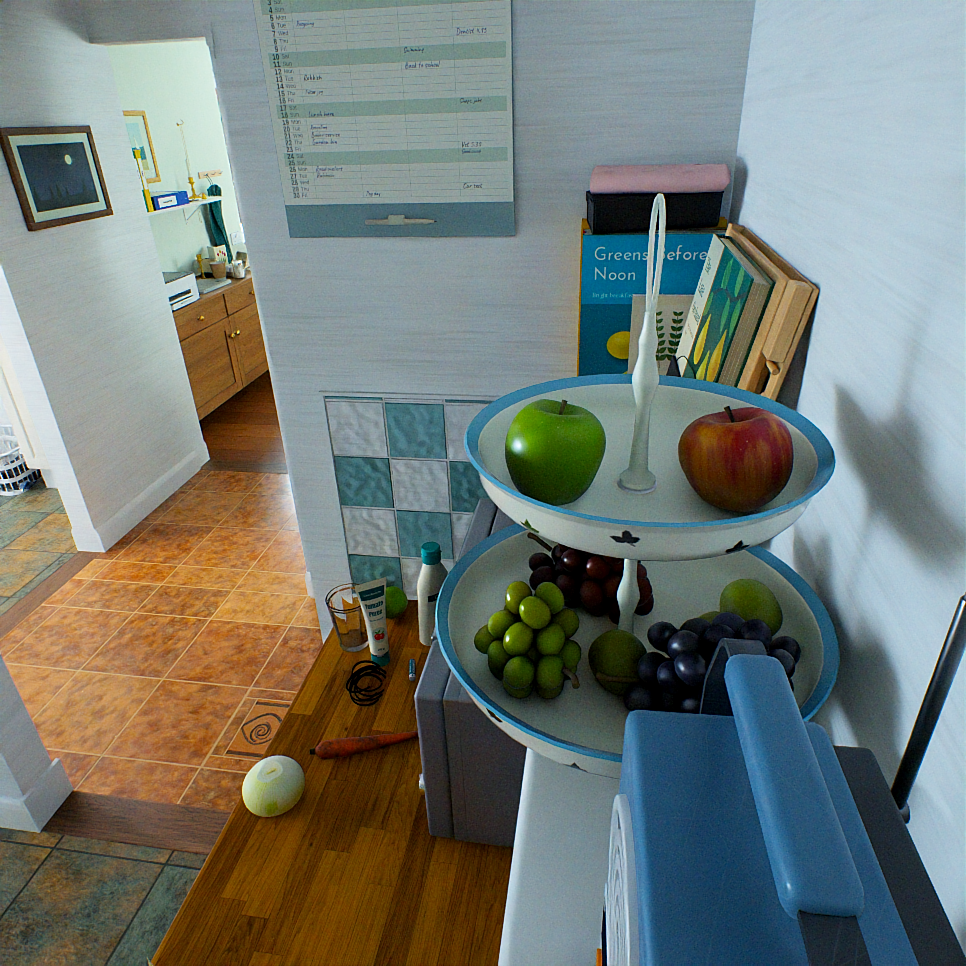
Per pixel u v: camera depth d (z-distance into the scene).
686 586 0.542
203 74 4.812
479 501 1.124
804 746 0.185
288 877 0.834
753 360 0.585
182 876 1.783
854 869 0.156
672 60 0.855
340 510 1.245
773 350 0.547
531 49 0.873
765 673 0.209
